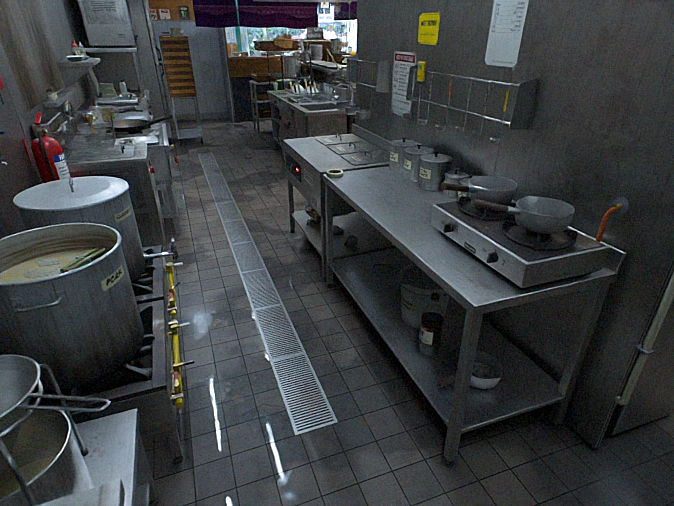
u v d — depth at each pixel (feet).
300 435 6.239
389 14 9.095
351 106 10.617
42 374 4.936
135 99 15.248
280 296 9.436
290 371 7.383
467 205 5.930
